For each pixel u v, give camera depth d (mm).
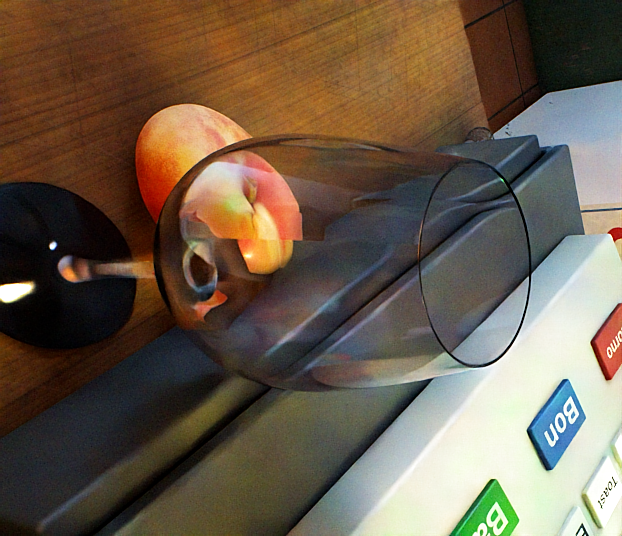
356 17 449
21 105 302
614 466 456
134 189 342
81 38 318
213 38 369
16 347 308
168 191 326
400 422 346
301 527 299
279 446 292
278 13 400
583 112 2002
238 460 276
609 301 461
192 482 260
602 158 1760
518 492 374
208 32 367
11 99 299
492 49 2121
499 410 365
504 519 356
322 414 311
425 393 362
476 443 349
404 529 308
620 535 457
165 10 348
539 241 456
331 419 316
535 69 2336
